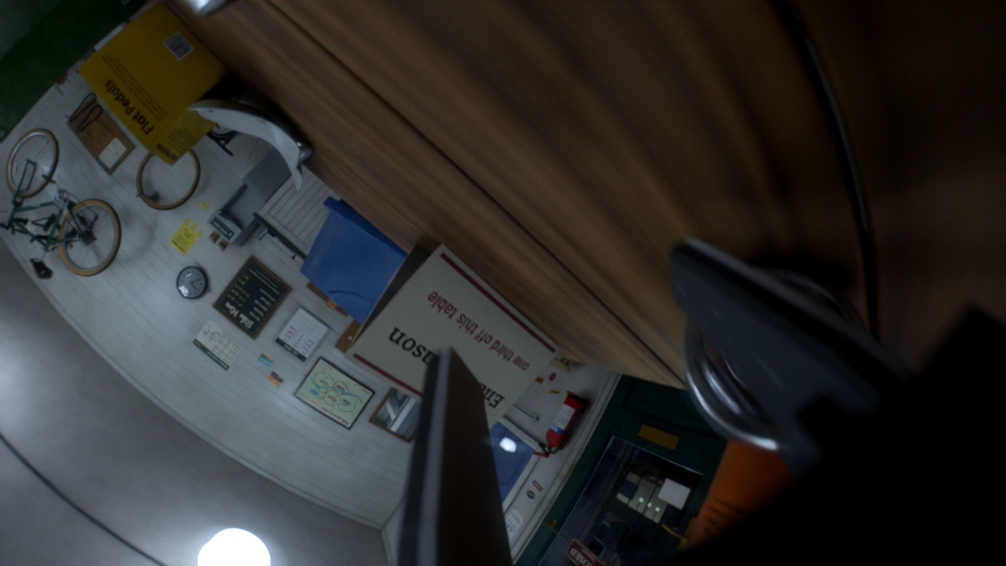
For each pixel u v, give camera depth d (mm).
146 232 1968
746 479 91
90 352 1514
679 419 1501
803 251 80
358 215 633
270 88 223
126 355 1752
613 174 108
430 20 93
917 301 58
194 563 964
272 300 2490
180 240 2129
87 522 623
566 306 248
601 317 225
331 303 2717
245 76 235
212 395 2109
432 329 308
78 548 480
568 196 133
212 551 927
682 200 98
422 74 118
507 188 156
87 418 1095
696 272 68
